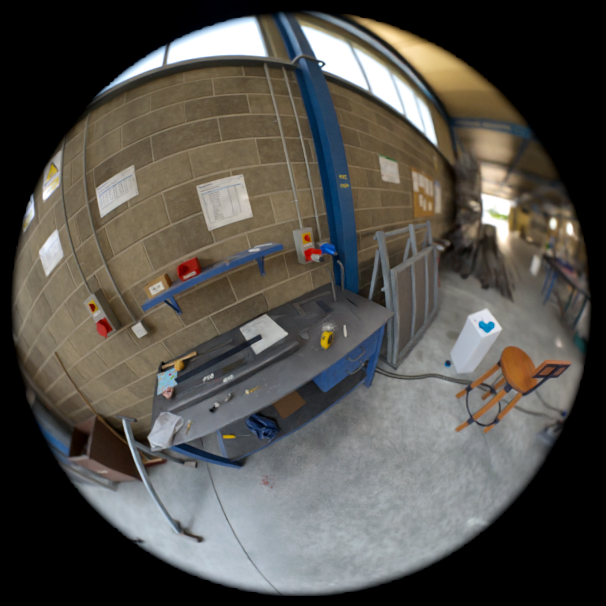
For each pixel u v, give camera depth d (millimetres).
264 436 894
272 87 418
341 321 897
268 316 1077
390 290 1131
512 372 348
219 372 715
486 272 2089
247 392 598
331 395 1155
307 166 834
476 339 850
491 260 2263
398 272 1062
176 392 613
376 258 1104
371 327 805
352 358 855
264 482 722
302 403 1138
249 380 666
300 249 1033
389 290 1124
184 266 732
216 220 749
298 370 677
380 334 939
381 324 806
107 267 451
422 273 1389
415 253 1279
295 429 969
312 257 1002
